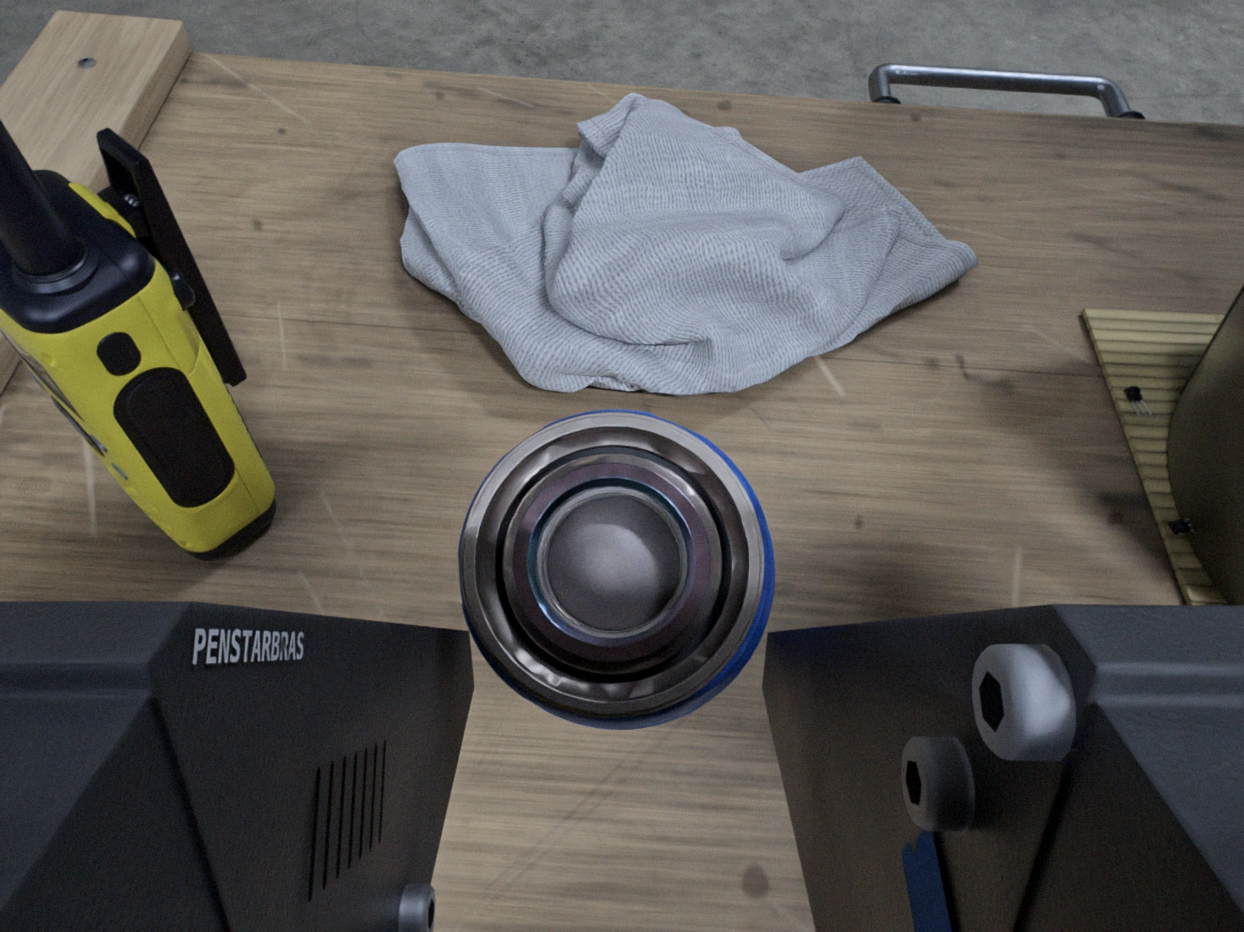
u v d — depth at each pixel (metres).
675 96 0.508
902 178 0.475
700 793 0.294
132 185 0.254
